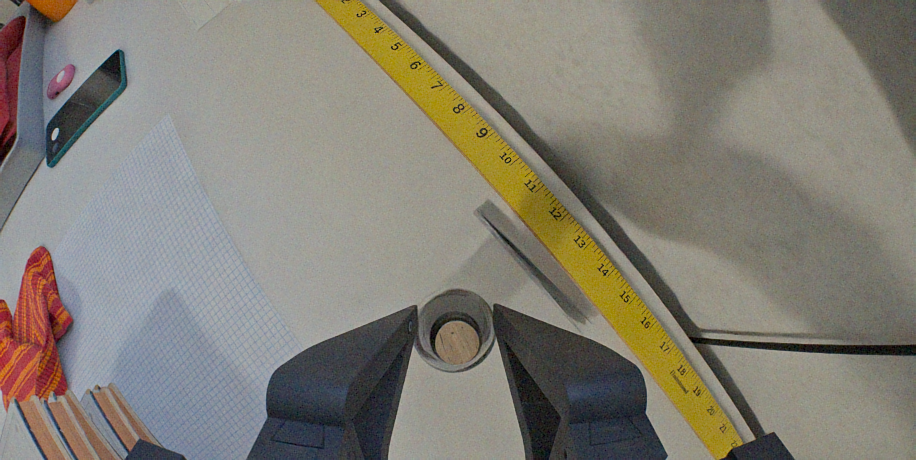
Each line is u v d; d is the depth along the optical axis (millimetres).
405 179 228
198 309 202
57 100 234
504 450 194
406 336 120
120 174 219
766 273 139
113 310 196
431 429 196
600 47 148
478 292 215
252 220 218
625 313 210
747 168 118
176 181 220
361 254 216
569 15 148
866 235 75
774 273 134
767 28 75
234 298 206
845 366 105
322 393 64
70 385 176
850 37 51
